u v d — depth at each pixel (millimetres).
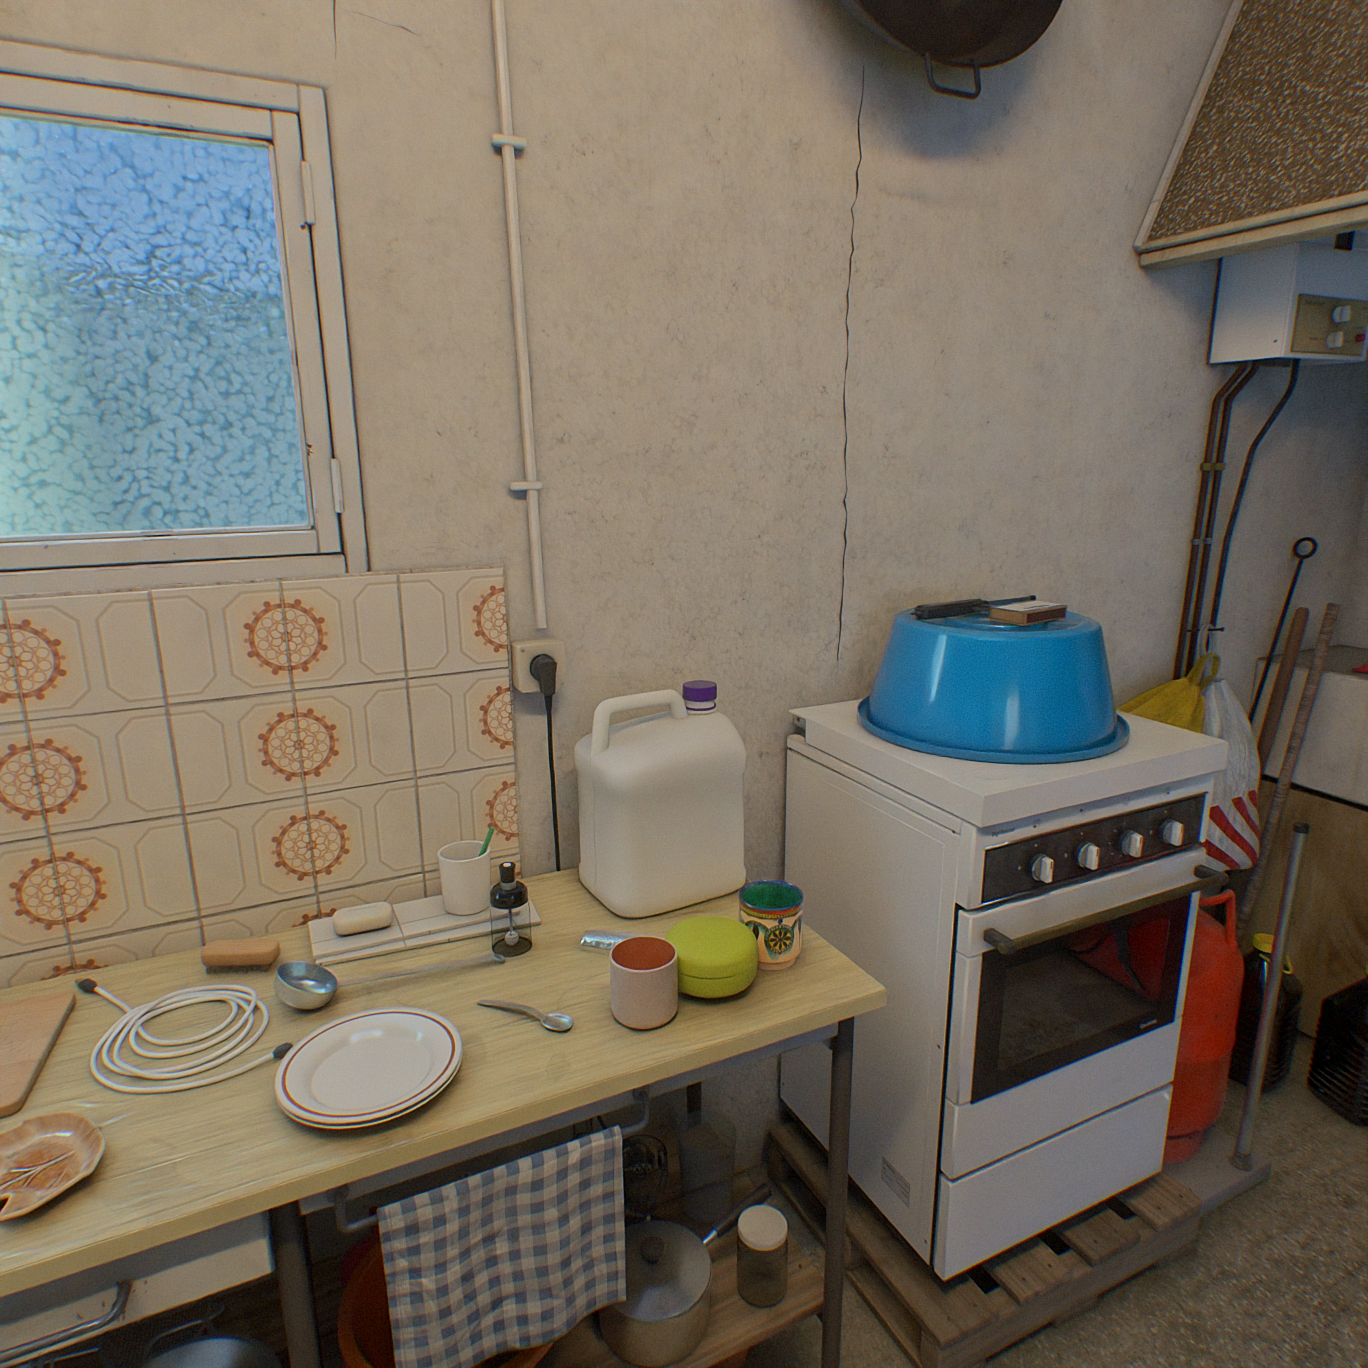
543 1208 996
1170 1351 1464
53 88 1017
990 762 1329
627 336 1368
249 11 1083
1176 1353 1460
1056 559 1861
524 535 1365
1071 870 1330
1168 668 2092
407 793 1362
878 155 1484
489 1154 1574
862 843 1459
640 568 1460
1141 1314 1527
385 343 1226
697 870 1345
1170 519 1984
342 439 1222
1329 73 1533
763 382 1483
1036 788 1244
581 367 1348
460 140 1213
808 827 1599
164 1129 915
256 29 1090
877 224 1511
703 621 1532
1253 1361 1446
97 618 1140
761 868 1702
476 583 1339
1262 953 2040
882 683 1483
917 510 1678
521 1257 1003
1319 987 2182
